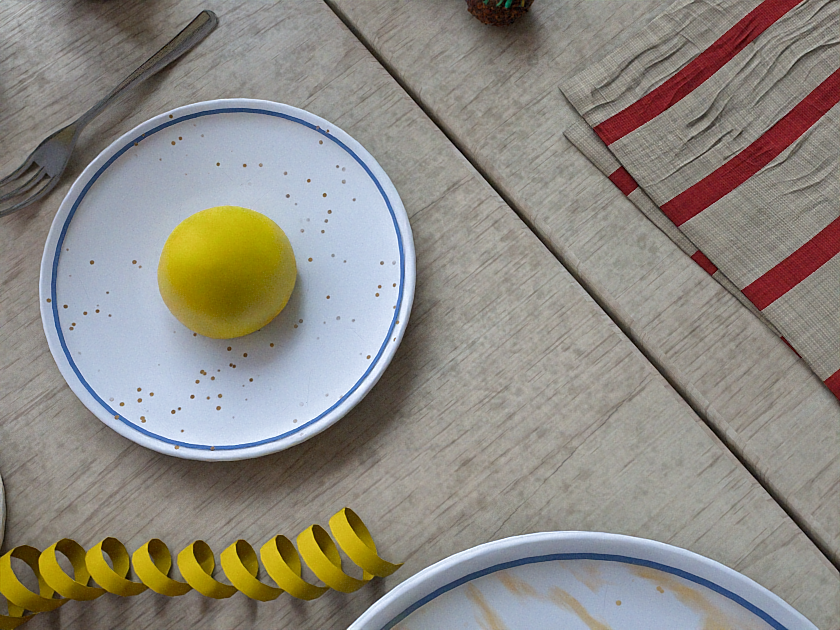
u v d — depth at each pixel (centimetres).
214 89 35.9
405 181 34.8
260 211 33.8
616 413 32.3
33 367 33.2
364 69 36.0
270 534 31.5
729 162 34.3
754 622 27.3
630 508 31.5
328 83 35.9
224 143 34.2
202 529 31.6
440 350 33.0
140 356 32.4
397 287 32.2
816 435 32.0
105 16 36.9
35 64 36.4
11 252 34.4
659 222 33.9
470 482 31.8
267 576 31.2
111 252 33.3
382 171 33.0
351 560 31.2
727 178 34.1
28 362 33.3
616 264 33.7
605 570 27.9
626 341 33.0
